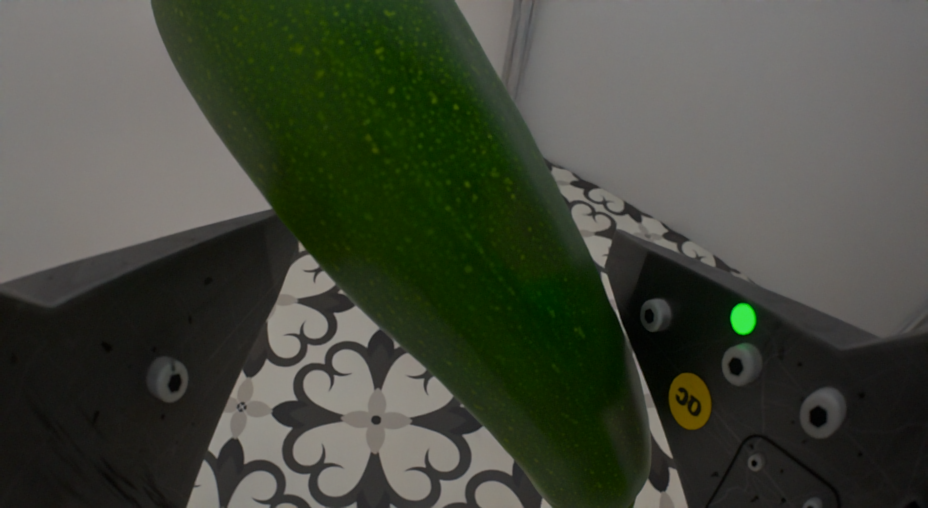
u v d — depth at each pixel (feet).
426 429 0.952
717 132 1.388
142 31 0.592
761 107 1.176
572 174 2.079
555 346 0.173
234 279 0.172
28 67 0.366
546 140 2.107
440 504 0.793
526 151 0.174
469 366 0.177
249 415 0.891
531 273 0.167
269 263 0.206
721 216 1.559
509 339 0.169
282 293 1.241
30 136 0.450
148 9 0.570
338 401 0.979
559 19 1.639
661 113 1.547
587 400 0.184
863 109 0.802
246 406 0.910
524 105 2.083
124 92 0.641
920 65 0.480
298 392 0.978
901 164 0.731
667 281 0.191
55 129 0.510
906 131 0.660
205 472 0.729
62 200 0.604
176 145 0.856
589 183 2.028
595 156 1.934
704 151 1.480
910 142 0.659
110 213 0.759
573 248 0.187
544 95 1.956
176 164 0.886
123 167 0.740
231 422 0.861
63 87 0.481
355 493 0.786
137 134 0.734
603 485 0.203
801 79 0.976
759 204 1.379
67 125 0.537
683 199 1.678
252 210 1.217
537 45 1.810
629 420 0.203
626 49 1.497
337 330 1.162
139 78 0.658
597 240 1.651
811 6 0.777
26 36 0.320
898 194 0.785
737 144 1.341
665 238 1.729
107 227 0.766
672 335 0.183
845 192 1.011
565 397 0.181
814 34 0.832
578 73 1.743
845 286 1.138
